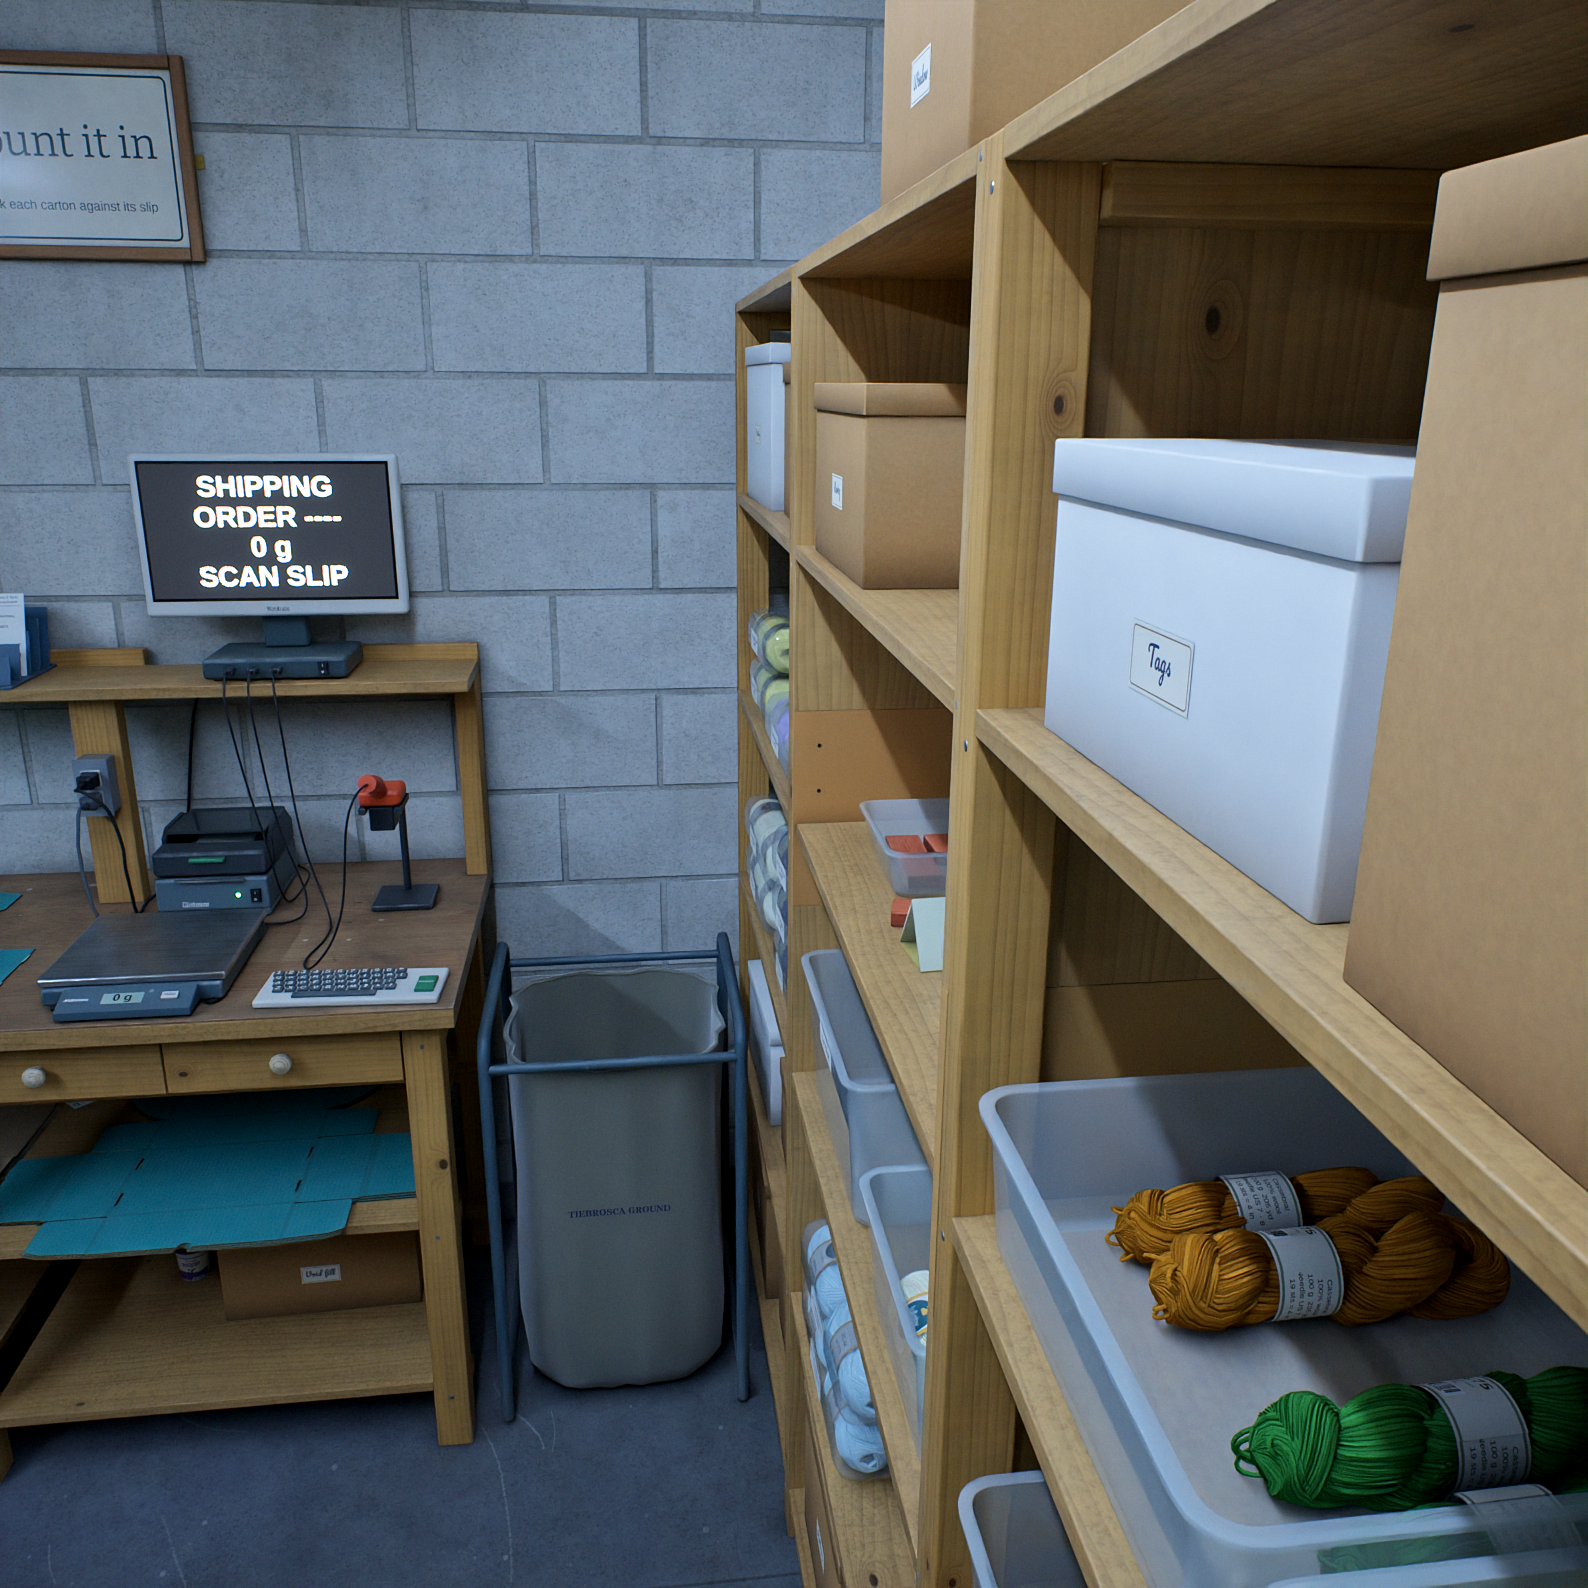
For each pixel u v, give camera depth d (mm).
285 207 2339
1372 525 464
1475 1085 389
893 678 1772
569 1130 2298
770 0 2341
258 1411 2441
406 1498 2253
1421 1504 698
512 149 2358
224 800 2636
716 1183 2441
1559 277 344
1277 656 529
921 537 1330
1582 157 331
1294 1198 901
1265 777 543
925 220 1038
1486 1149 362
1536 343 354
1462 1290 842
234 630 2540
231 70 2267
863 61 2389
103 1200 2257
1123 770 688
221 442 2438
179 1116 2516
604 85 2347
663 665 2668
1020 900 896
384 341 2424
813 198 2446
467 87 2320
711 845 2794
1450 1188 368
